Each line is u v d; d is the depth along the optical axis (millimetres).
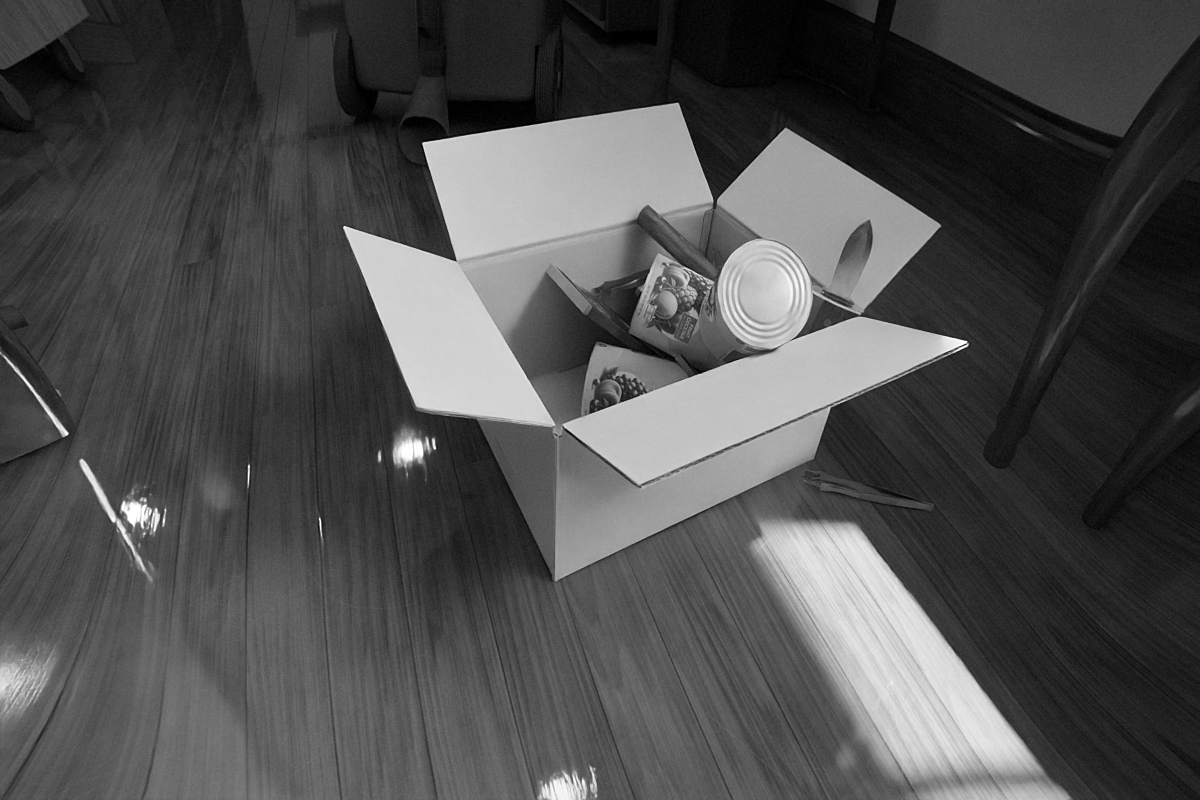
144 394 660
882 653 505
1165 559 586
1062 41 1083
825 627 520
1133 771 449
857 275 549
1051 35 1097
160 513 553
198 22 1789
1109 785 439
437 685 467
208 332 743
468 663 481
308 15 1845
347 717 444
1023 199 1189
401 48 1103
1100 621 531
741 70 1501
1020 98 1164
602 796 420
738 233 683
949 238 1038
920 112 1397
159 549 526
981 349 817
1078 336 859
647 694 473
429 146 608
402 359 406
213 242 889
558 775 428
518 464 551
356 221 949
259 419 647
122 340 722
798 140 684
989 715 467
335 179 1046
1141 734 467
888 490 617
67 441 604
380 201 999
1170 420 529
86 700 434
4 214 910
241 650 471
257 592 508
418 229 943
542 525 526
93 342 716
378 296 455
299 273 842
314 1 1983
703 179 711
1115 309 922
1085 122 1067
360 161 1100
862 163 1238
